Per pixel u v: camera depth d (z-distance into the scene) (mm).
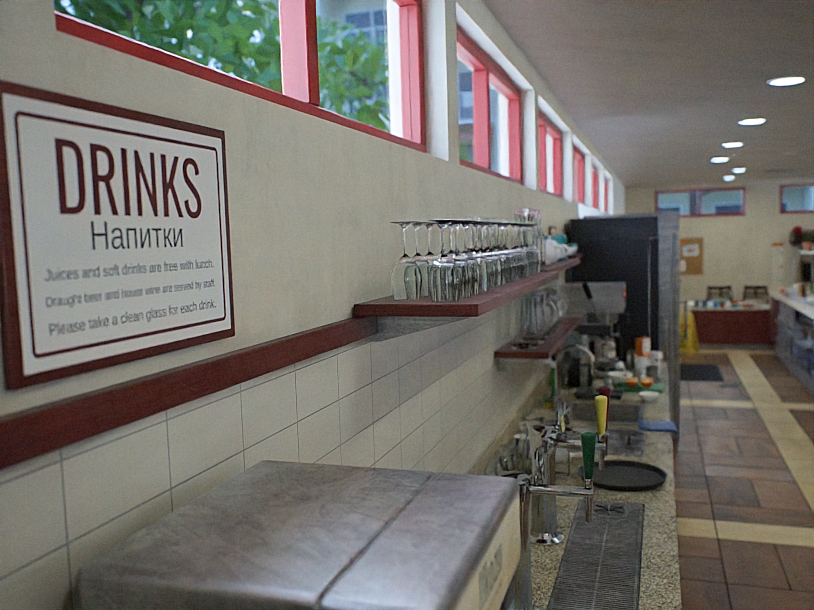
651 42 3771
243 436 1269
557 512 2581
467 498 1003
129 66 1009
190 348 1140
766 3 3174
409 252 2142
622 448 3337
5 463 781
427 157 2308
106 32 1075
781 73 4630
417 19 2470
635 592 1988
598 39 3680
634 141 7892
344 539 878
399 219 2059
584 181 7917
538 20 3322
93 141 923
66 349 881
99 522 942
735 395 8404
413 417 2148
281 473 1136
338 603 732
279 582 772
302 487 1068
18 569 823
